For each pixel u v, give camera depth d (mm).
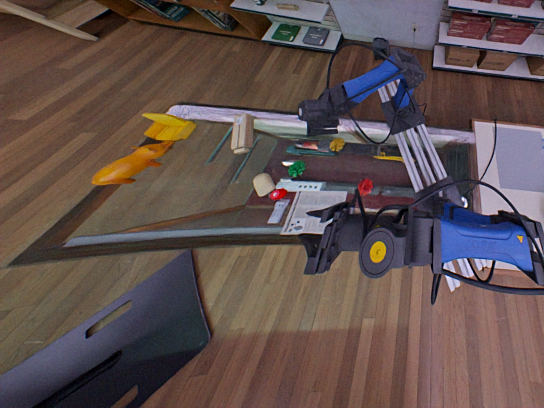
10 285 1241
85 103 1678
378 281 1324
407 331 1242
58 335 1172
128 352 1137
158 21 2005
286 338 1187
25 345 1160
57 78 1750
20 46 1844
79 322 1188
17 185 1426
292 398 1112
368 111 1906
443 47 2309
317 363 1160
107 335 1158
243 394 1109
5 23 1925
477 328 1287
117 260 1288
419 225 325
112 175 643
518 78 2321
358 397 1130
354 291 1291
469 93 2164
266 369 1141
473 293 1357
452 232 326
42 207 1382
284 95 1884
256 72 1970
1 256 1287
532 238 327
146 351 1139
